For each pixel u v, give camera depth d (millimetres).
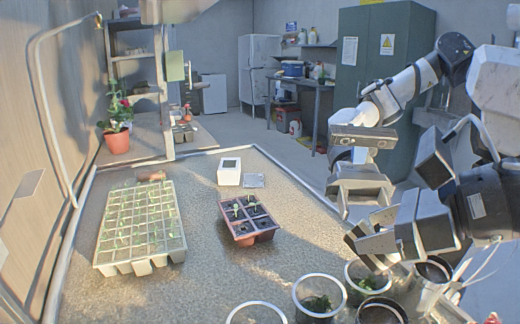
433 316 381
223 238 634
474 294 1139
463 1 1478
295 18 3790
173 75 893
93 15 452
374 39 2039
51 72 650
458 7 1539
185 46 4879
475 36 1495
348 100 2565
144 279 497
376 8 1905
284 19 4090
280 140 3692
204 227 674
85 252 554
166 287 483
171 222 610
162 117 976
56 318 367
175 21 456
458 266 542
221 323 413
